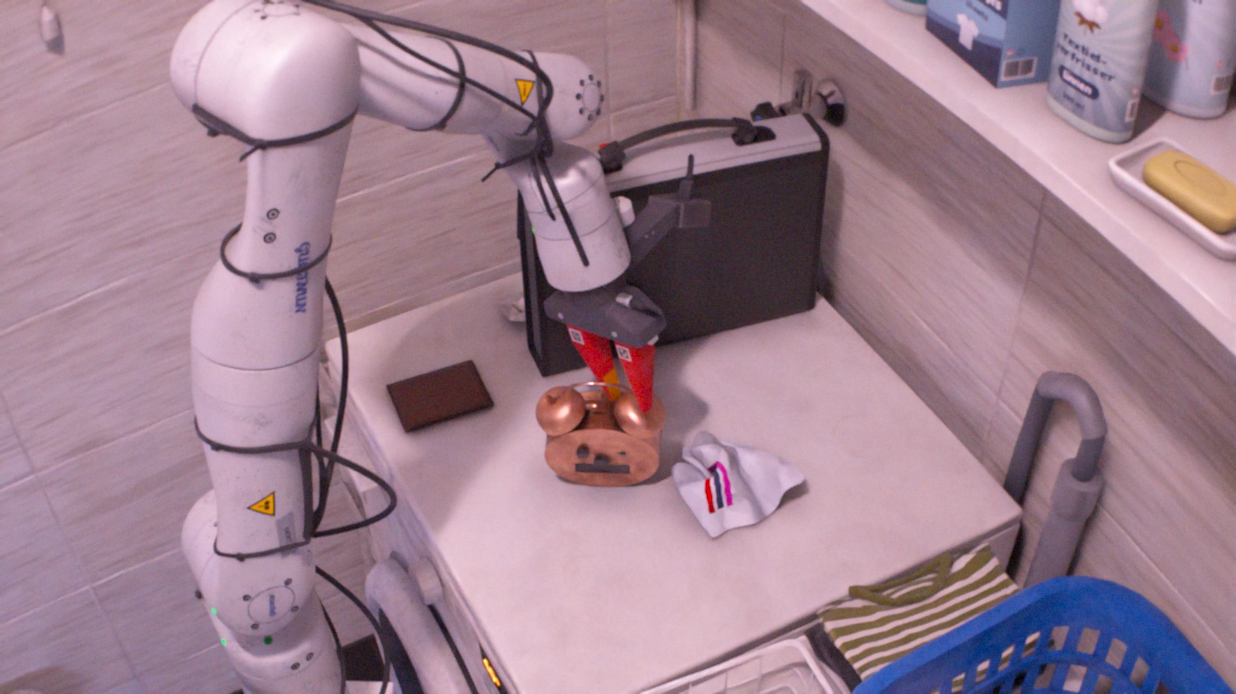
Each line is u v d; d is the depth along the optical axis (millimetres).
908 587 1195
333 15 1425
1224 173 792
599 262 1088
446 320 1528
